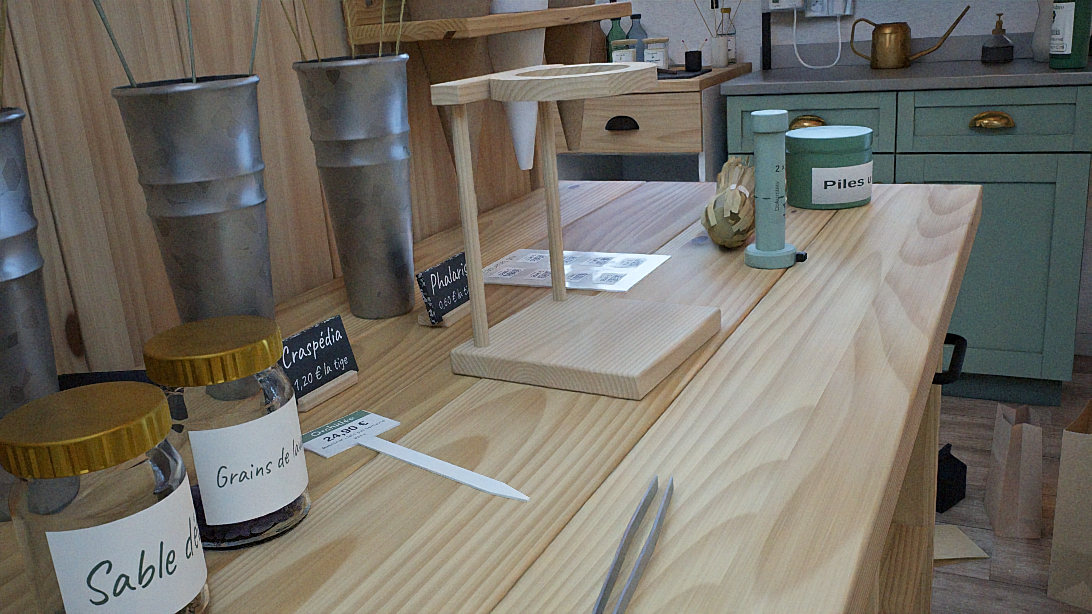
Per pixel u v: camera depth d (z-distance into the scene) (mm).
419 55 989
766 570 387
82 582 342
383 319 741
